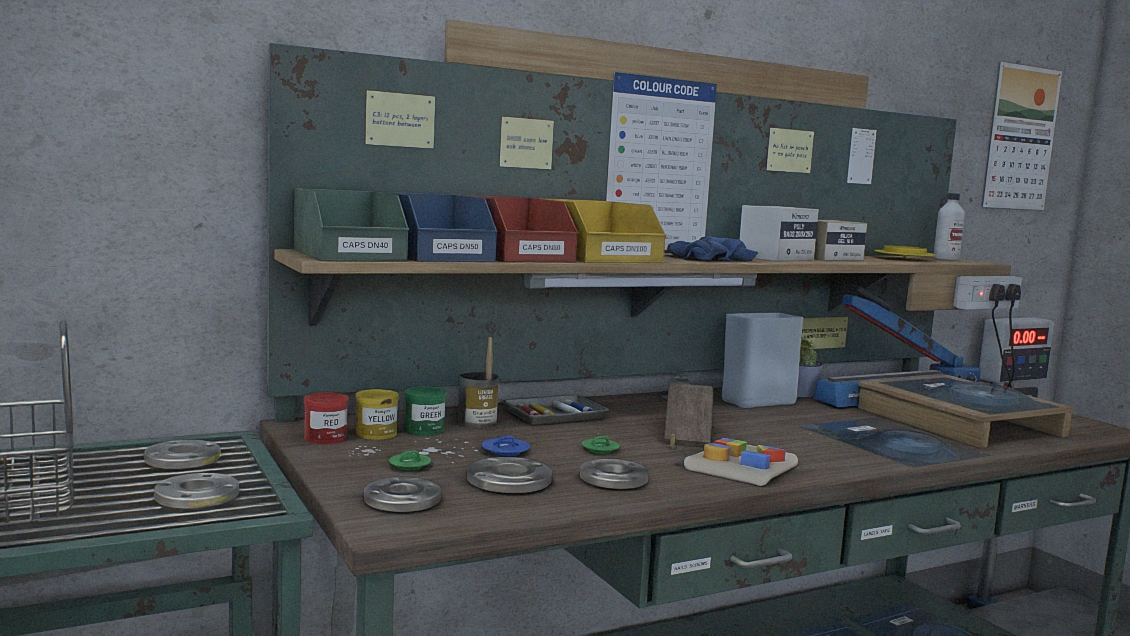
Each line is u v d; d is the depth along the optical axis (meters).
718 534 1.694
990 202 2.985
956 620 2.683
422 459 1.745
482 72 2.057
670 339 2.411
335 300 1.986
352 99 1.935
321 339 1.986
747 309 2.514
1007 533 2.093
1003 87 2.927
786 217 2.290
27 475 1.534
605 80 2.202
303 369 1.978
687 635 2.507
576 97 2.174
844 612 2.695
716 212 2.414
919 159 2.723
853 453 1.991
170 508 1.461
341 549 1.411
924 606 2.763
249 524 1.399
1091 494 2.221
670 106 2.293
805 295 2.602
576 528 1.521
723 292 2.467
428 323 2.093
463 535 1.429
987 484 2.035
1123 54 3.065
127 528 1.365
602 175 2.239
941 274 2.482
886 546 1.911
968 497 2.009
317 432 1.849
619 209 2.225
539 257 1.925
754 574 1.752
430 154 2.032
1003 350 2.960
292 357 1.963
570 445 1.936
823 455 1.963
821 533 1.817
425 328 2.092
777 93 2.443
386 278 2.031
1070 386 3.256
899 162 2.687
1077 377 3.233
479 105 2.066
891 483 1.857
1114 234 3.106
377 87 1.955
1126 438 2.247
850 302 2.386
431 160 2.035
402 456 1.728
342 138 1.938
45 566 1.270
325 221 1.939
